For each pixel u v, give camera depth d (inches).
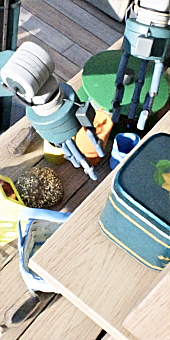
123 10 112.07
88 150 43.99
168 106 53.56
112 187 19.92
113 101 38.50
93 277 21.20
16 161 45.54
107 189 23.96
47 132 33.12
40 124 32.50
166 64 57.05
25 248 37.20
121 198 19.55
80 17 114.49
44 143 45.20
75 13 114.97
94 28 113.23
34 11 112.49
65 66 104.27
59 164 46.27
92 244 22.09
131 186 19.50
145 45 34.21
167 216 19.02
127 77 47.16
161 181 19.94
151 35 34.65
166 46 35.42
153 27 34.48
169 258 20.60
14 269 39.55
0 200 36.05
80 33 111.27
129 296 21.03
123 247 22.02
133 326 19.54
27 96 30.89
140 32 34.80
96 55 49.70
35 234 39.49
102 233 22.51
